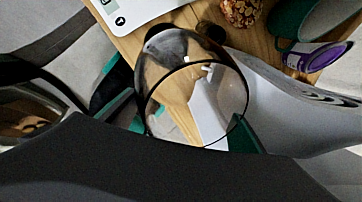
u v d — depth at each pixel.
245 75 0.153
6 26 0.767
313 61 0.244
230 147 0.096
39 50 0.836
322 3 0.216
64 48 0.853
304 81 0.359
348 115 0.100
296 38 0.201
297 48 0.267
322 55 0.243
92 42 0.893
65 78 0.987
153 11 0.192
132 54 0.245
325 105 0.108
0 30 0.776
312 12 0.225
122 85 0.973
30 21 0.757
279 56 0.306
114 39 0.219
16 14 0.742
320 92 0.179
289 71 0.346
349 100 0.154
